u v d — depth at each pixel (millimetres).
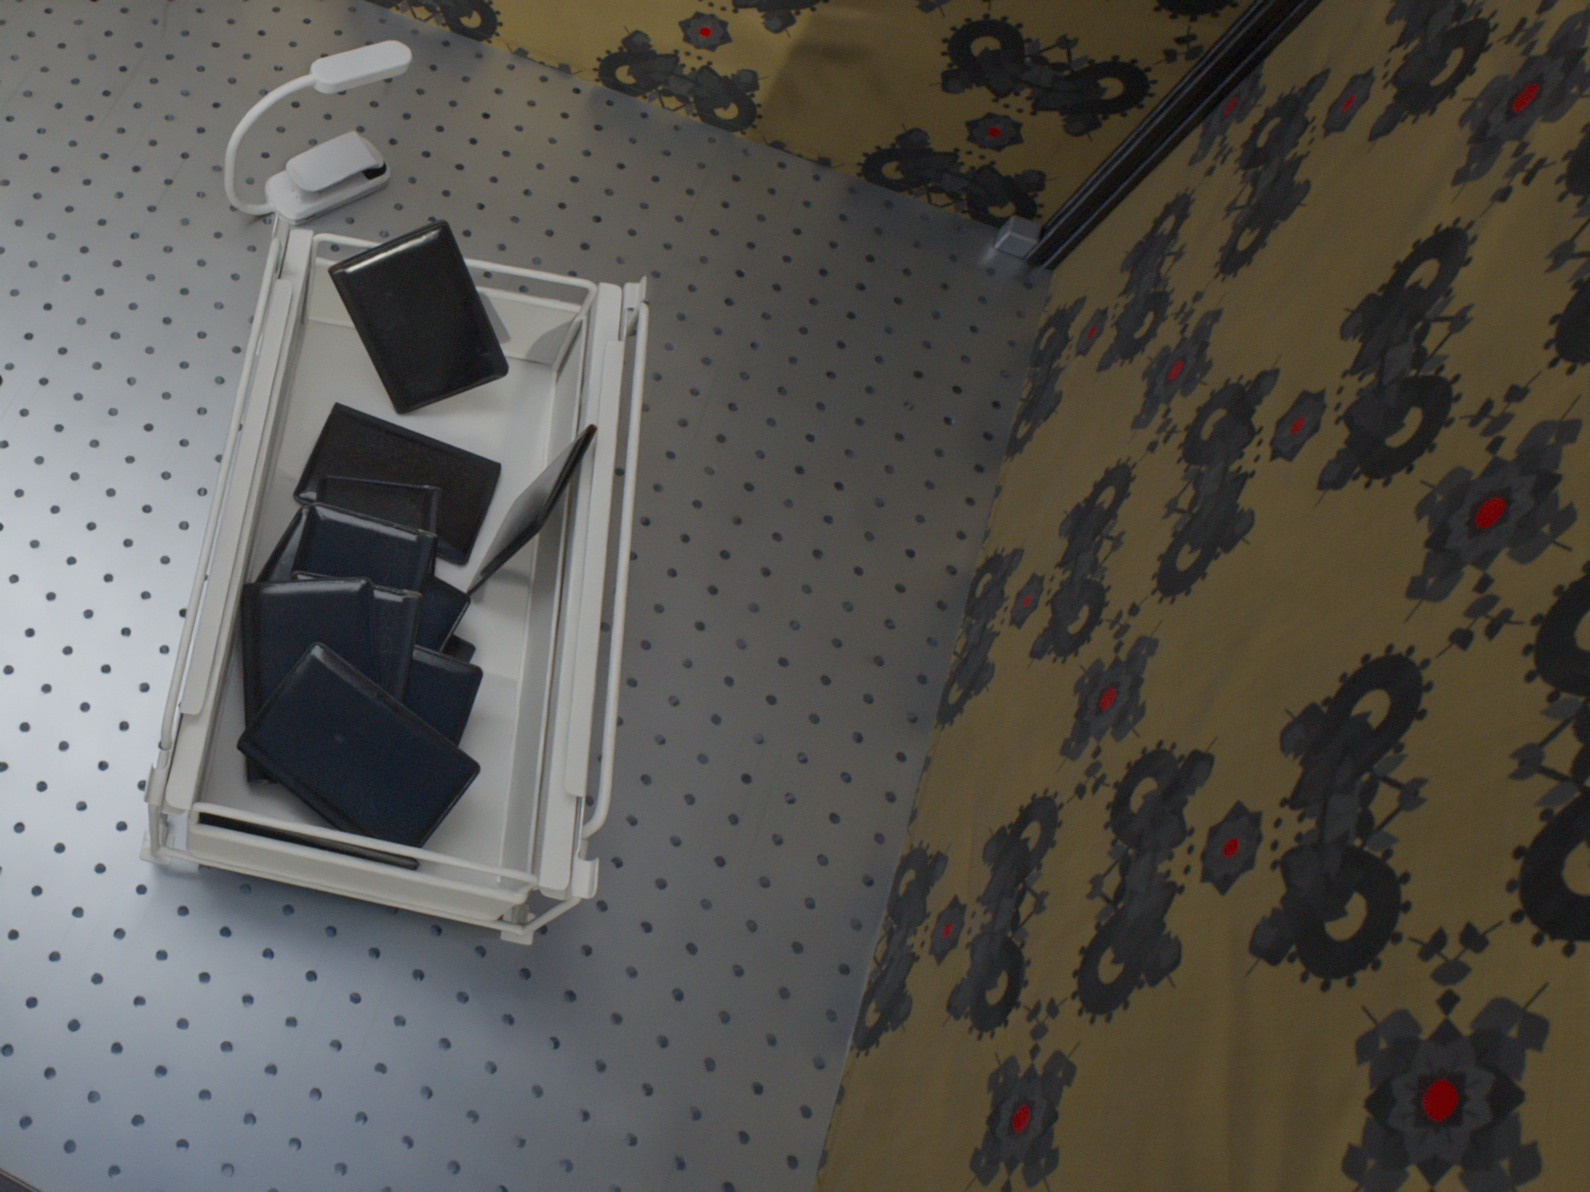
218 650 652
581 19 925
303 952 708
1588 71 468
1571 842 346
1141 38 763
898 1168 593
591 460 698
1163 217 762
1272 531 530
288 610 711
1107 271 806
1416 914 383
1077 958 532
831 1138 666
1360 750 432
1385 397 498
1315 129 637
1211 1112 426
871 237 908
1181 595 573
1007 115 840
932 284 892
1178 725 534
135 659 777
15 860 728
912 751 757
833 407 852
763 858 731
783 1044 691
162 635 784
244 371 684
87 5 994
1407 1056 365
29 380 856
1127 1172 451
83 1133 671
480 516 775
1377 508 475
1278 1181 389
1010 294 889
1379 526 470
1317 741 453
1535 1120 323
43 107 952
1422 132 550
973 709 722
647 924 720
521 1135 674
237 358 864
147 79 964
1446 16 570
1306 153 635
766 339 873
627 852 732
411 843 674
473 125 948
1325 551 493
